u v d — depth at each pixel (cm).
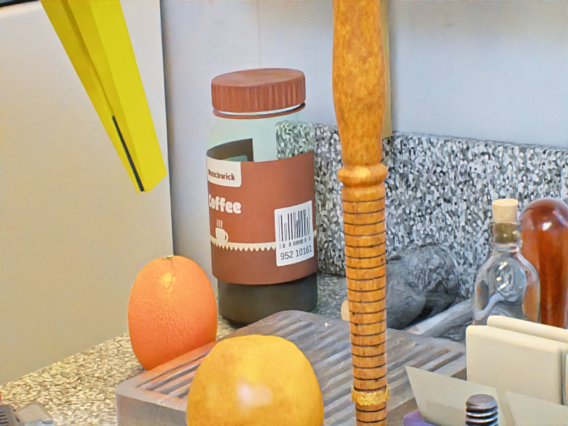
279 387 79.4
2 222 121.8
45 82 124.2
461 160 117.9
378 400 81.8
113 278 131.2
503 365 87.8
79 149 127.4
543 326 89.1
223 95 114.5
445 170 119.0
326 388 95.5
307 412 80.0
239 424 79.0
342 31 79.1
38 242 124.7
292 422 79.3
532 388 86.6
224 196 114.9
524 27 114.9
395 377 96.7
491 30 116.7
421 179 120.5
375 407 81.9
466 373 97.5
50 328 126.2
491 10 116.5
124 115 76.4
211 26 134.4
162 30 138.2
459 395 83.4
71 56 77.4
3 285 122.3
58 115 125.5
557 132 114.4
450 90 119.8
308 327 106.1
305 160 115.1
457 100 119.5
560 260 101.2
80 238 128.1
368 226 80.3
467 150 117.5
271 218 114.2
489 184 116.7
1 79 120.9
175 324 105.6
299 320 108.4
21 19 122.0
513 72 116.0
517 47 115.5
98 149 129.0
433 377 84.4
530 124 115.7
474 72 118.2
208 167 116.4
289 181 114.3
